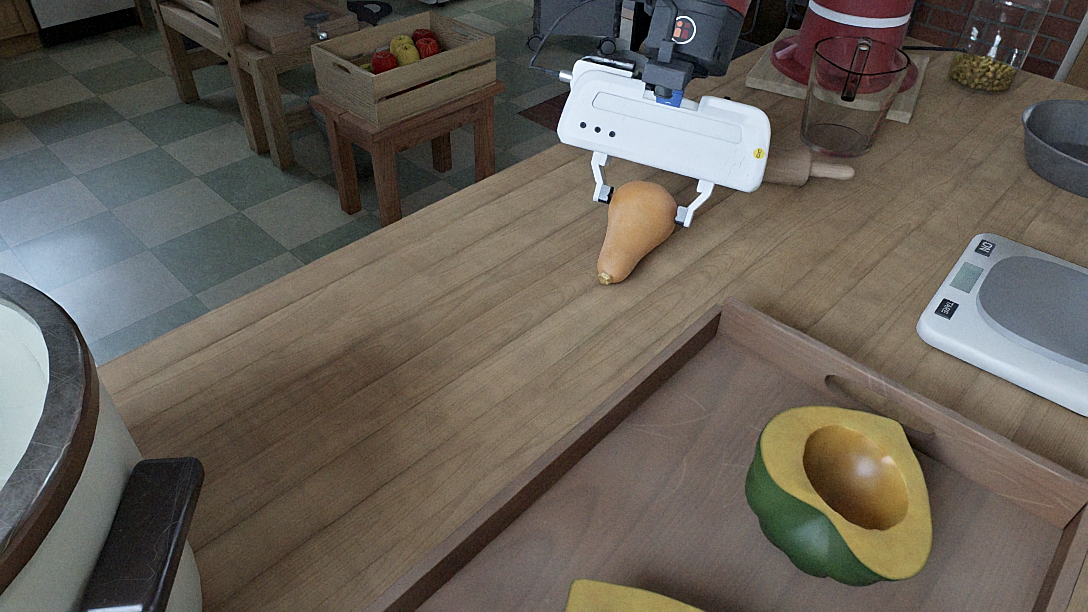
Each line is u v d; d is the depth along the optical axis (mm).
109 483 318
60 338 326
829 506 477
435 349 619
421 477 519
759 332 590
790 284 698
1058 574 434
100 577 296
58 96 3011
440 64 2043
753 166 658
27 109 2917
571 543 475
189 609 397
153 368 594
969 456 511
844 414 491
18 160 2609
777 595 450
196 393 575
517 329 640
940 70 1109
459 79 2122
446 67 2064
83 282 2094
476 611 438
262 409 564
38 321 333
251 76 2504
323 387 583
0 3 3142
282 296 666
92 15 3406
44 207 2383
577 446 508
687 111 670
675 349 574
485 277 695
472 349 620
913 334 647
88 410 304
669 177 843
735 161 664
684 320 654
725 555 470
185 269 2150
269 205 2419
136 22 3642
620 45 3564
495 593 447
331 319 644
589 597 401
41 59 3300
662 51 603
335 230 2319
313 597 449
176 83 2950
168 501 325
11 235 2260
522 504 483
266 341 621
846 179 818
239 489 508
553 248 732
